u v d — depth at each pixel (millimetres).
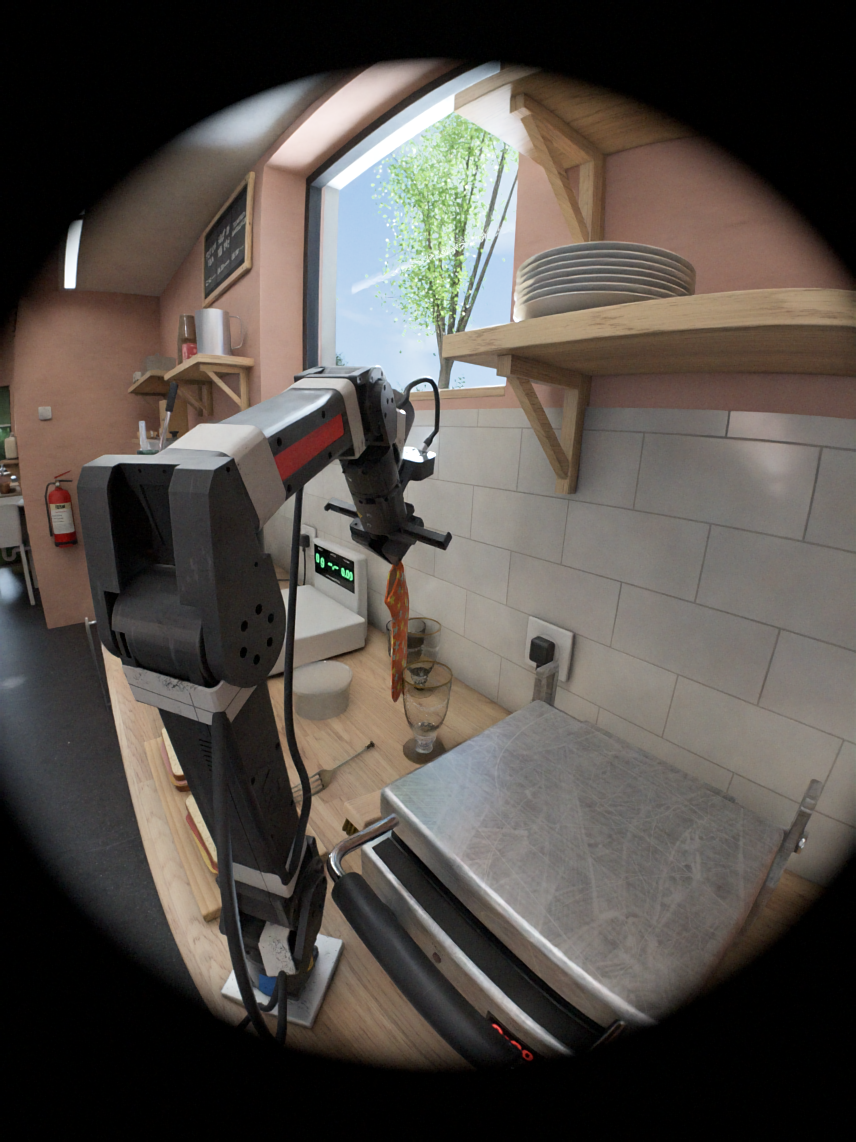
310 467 294
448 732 738
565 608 675
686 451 507
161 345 2920
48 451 2640
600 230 531
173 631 203
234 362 1480
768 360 375
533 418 541
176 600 208
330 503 552
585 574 640
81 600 2988
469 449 779
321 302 1570
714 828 348
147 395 2843
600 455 593
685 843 335
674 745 570
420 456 537
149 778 583
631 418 552
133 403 2931
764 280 414
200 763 249
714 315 300
